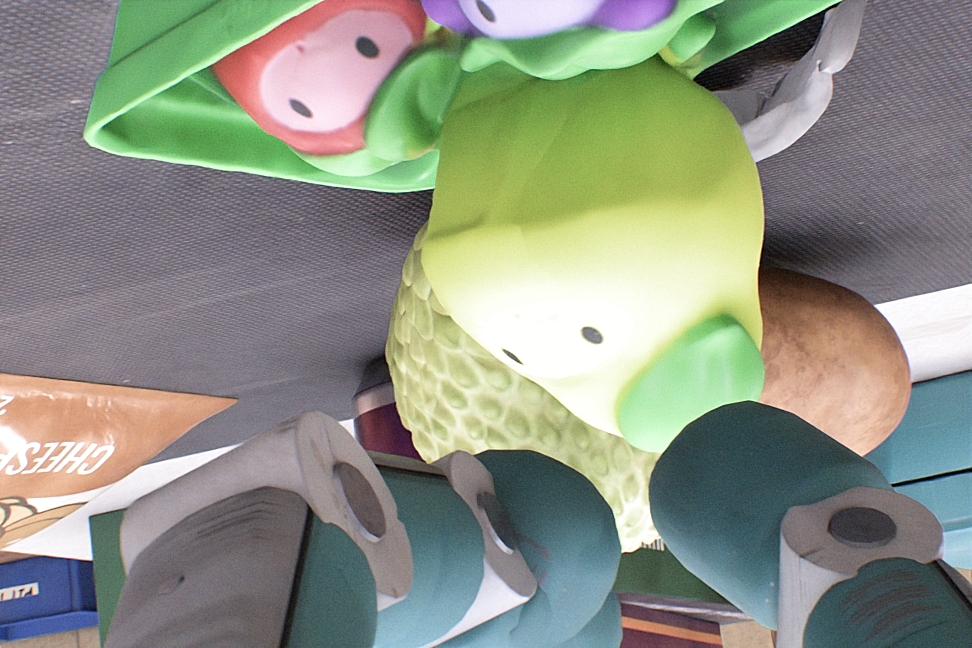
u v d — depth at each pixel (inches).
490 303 13.51
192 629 6.34
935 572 8.62
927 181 25.51
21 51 18.00
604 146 13.25
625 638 40.81
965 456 37.84
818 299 27.06
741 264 13.63
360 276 26.25
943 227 27.70
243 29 13.07
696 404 13.68
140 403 30.78
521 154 13.37
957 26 20.45
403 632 7.87
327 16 13.87
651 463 21.60
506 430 21.72
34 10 17.22
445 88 14.07
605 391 13.80
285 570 6.59
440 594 7.92
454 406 21.94
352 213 23.69
